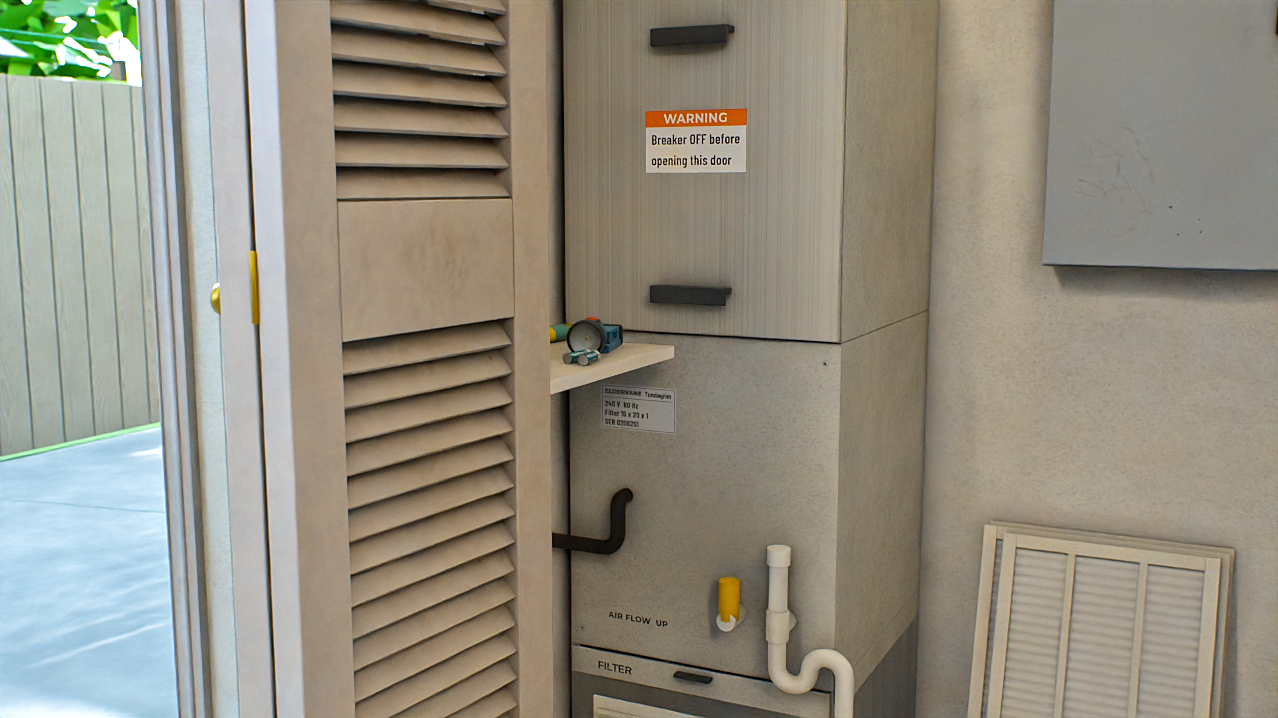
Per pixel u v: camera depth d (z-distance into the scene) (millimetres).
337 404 1048
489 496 1268
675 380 1855
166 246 1439
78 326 5036
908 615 2206
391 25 1073
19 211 4761
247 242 1007
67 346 4995
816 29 1674
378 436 1125
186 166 1433
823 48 1673
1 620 3065
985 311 2162
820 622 1800
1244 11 1814
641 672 1943
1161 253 1908
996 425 2179
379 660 1146
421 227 1119
